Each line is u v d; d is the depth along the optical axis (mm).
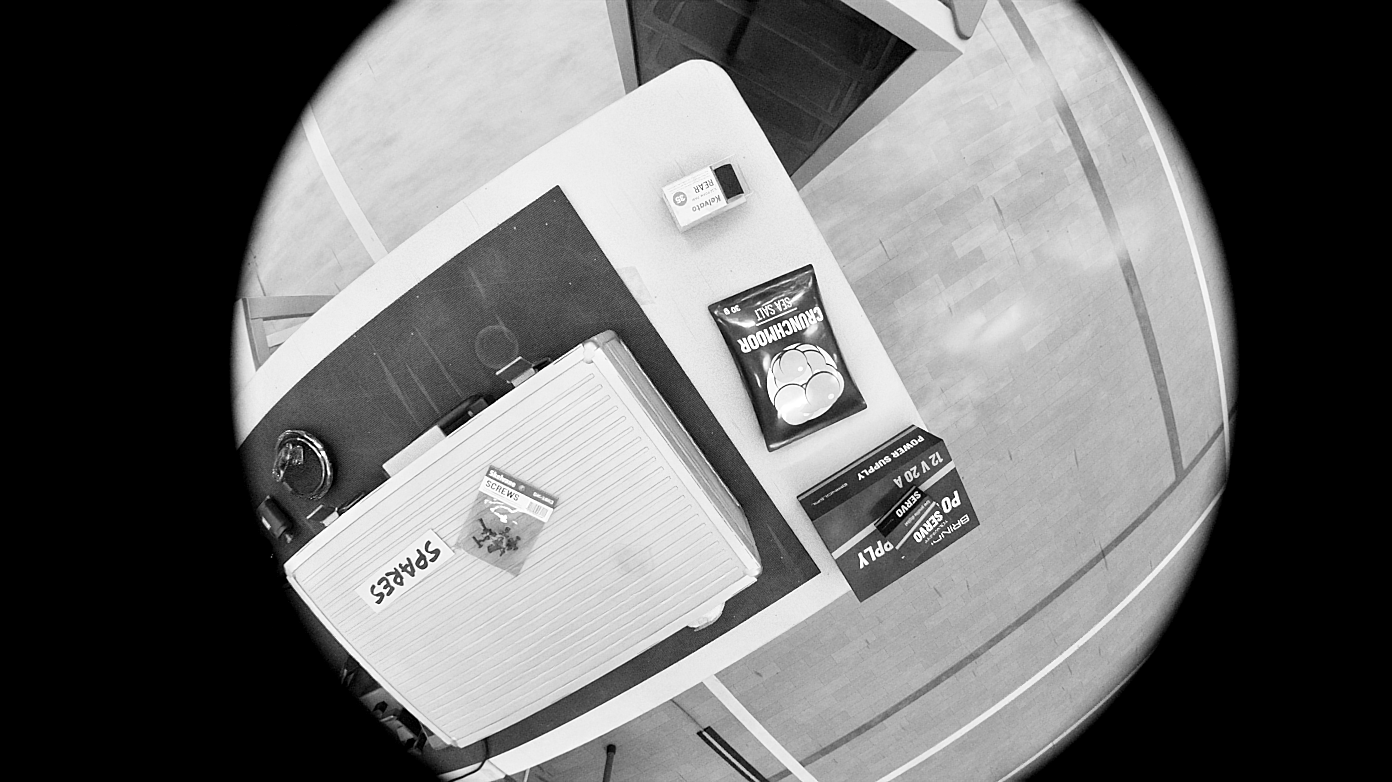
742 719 1546
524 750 628
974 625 1629
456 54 1083
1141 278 1496
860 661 1575
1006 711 1760
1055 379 1501
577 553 427
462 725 442
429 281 503
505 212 508
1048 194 1388
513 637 433
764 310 547
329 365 499
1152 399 1592
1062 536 1624
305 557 387
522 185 506
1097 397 1543
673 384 564
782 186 548
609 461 418
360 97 1057
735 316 549
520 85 1124
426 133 1107
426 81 1082
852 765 1674
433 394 524
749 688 1526
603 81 1154
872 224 1321
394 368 512
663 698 643
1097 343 1506
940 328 1405
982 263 1391
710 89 518
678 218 497
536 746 629
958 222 1358
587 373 402
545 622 435
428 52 1068
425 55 1068
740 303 554
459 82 1098
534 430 403
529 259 517
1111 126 1385
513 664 438
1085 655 1785
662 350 555
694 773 1567
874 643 1570
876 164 1294
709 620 613
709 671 645
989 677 1697
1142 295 1508
